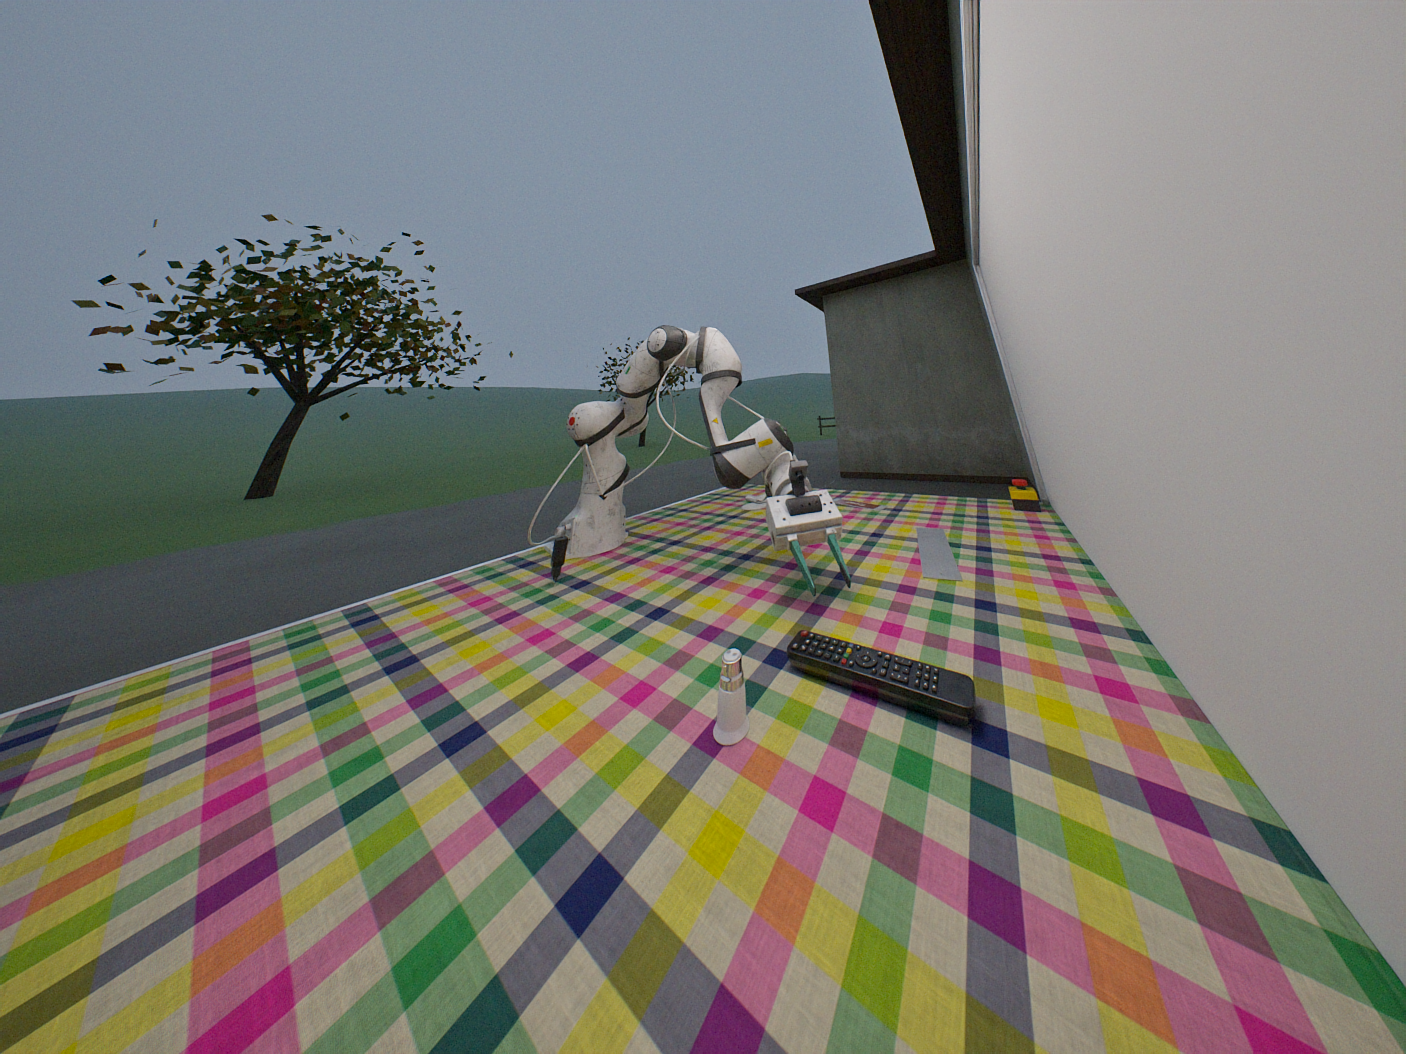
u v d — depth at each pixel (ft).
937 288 18.746
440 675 1.399
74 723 1.259
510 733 1.107
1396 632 0.423
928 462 16.661
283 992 0.607
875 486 15.985
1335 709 0.544
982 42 1.596
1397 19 0.296
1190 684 1.078
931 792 0.864
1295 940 0.598
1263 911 0.634
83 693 1.418
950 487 14.871
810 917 0.660
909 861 0.734
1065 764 0.912
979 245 3.689
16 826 0.912
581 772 0.967
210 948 0.666
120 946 0.676
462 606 1.962
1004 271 2.552
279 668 1.505
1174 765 0.893
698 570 2.257
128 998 0.611
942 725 1.045
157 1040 0.565
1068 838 0.757
